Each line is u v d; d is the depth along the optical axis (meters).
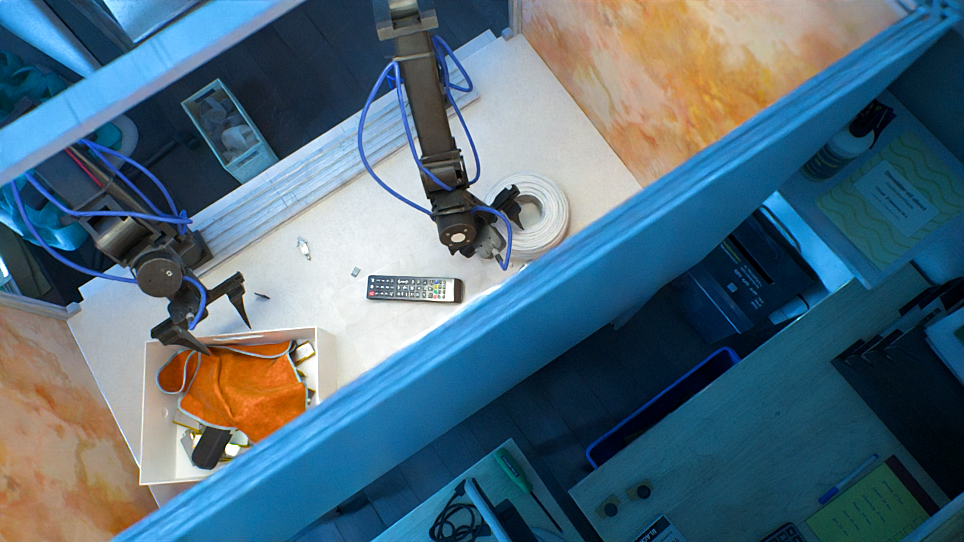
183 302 0.996
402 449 0.974
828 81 0.515
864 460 1.251
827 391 1.284
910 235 1.058
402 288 1.264
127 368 1.293
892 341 1.167
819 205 1.081
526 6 1.280
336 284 1.298
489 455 1.307
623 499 1.269
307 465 0.541
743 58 0.780
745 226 1.707
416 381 0.495
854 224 1.069
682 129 1.012
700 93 0.908
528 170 1.319
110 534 1.060
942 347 1.085
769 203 1.659
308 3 2.431
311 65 2.372
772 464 1.262
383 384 0.485
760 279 1.673
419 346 0.490
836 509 1.233
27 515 0.926
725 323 1.789
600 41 1.085
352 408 0.483
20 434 1.010
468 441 2.038
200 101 2.375
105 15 2.038
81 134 0.546
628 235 0.496
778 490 1.252
